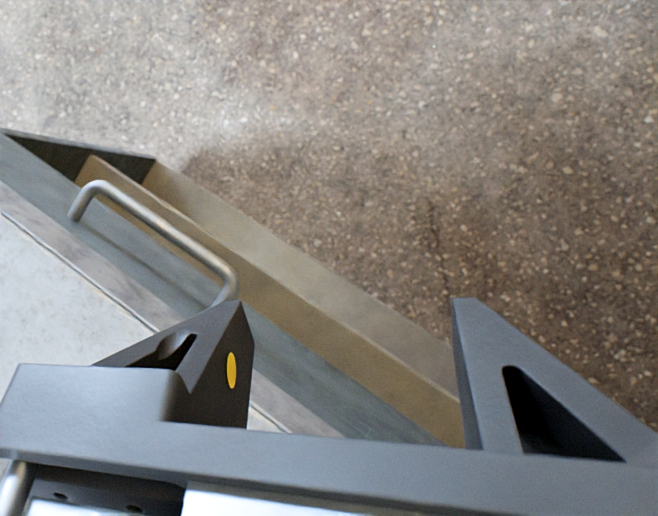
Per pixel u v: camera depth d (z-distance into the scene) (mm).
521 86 930
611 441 81
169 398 85
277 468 71
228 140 1134
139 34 1204
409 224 1005
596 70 889
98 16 1242
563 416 88
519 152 934
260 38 1100
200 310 367
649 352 875
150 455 79
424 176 993
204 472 74
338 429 309
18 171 436
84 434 85
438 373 909
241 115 1121
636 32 867
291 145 1084
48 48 1297
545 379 91
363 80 1028
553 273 921
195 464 75
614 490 57
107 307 273
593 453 85
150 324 267
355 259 1044
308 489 68
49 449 86
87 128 1263
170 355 114
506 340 99
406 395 663
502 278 951
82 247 313
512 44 933
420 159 994
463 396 106
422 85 989
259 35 1101
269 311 725
